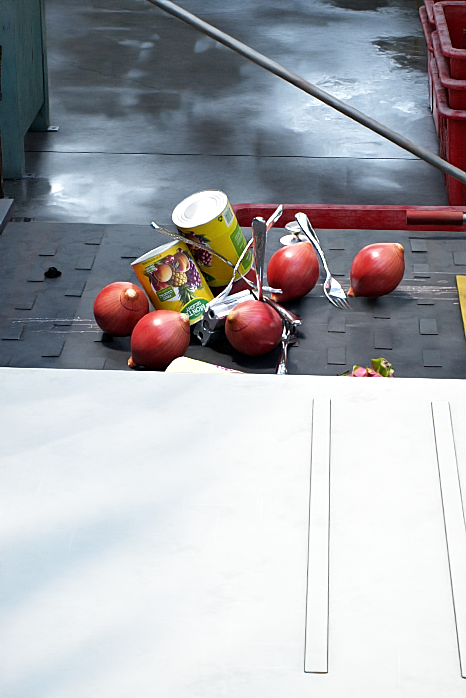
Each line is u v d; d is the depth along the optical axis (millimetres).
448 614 923
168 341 2081
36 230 2573
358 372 1910
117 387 1180
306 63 6319
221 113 5727
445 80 4607
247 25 6852
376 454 1091
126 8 7115
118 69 6234
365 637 903
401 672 874
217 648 893
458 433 1118
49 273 2405
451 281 2392
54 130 5538
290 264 2282
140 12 7050
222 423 1130
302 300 2328
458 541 990
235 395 1169
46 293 2347
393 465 1077
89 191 4996
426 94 5945
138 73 6184
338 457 1087
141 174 5140
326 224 3937
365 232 2570
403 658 885
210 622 915
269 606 929
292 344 2191
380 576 958
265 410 1148
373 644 897
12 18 4894
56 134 5505
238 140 5453
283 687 862
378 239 2543
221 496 1040
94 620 916
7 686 862
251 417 1138
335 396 1168
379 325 2251
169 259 2168
